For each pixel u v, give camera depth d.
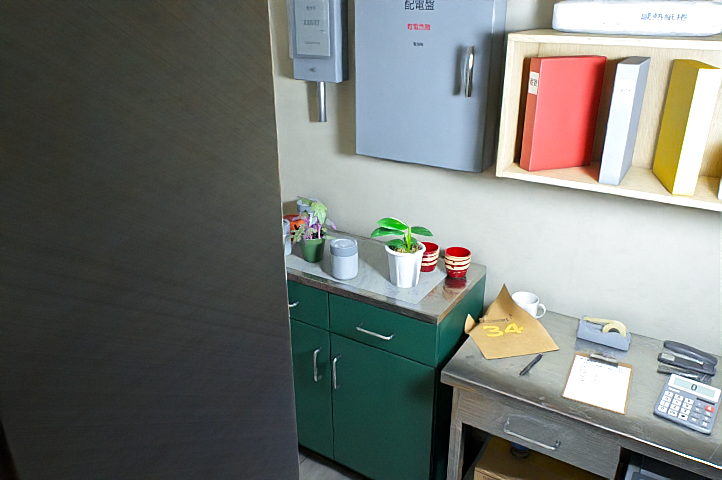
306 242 1.983
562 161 1.600
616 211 1.703
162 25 0.159
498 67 1.710
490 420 1.607
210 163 0.185
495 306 1.939
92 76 0.145
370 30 1.806
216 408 0.214
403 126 1.861
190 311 0.192
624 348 1.707
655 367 1.633
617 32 1.418
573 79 1.511
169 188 0.173
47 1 0.132
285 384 0.250
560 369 1.629
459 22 1.647
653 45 1.299
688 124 1.328
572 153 1.600
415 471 1.970
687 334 1.715
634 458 1.489
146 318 0.176
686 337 1.719
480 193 1.919
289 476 0.269
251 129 0.198
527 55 1.575
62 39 0.136
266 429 0.245
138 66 0.155
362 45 1.839
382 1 1.751
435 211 2.036
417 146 1.859
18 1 0.126
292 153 2.297
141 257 0.170
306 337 2.031
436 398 1.832
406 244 1.868
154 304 0.178
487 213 1.930
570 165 1.613
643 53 1.516
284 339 0.242
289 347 0.247
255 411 0.235
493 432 1.616
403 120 1.853
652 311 1.747
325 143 2.192
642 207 1.660
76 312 0.155
